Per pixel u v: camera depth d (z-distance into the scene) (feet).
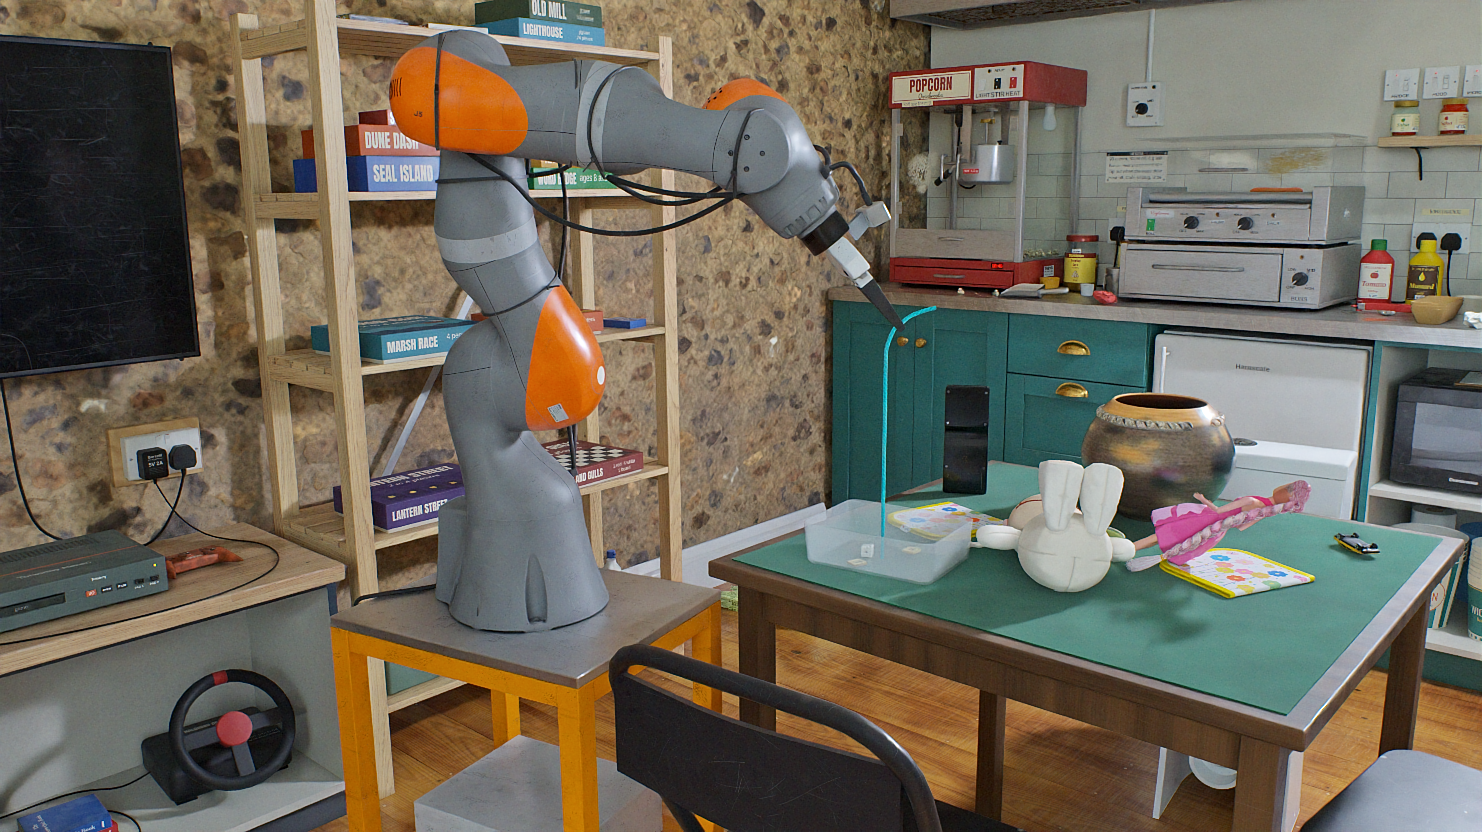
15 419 6.983
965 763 8.213
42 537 7.178
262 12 7.807
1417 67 10.393
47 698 7.134
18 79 6.353
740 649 5.353
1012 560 5.210
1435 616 9.528
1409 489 9.405
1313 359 9.546
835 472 13.204
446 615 5.542
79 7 6.957
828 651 10.244
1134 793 7.769
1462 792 4.905
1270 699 3.763
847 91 12.757
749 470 12.338
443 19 8.871
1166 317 10.223
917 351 12.184
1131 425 5.609
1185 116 11.888
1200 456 5.499
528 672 4.947
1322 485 6.081
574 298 9.991
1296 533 5.559
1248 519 4.761
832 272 13.002
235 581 6.772
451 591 5.647
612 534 10.930
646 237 10.774
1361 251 10.931
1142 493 5.598
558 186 8.533
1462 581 10.181
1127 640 4.274
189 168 7.575
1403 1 10.384
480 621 5.353
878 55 13.151
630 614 5.537
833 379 13.014
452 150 4.618
